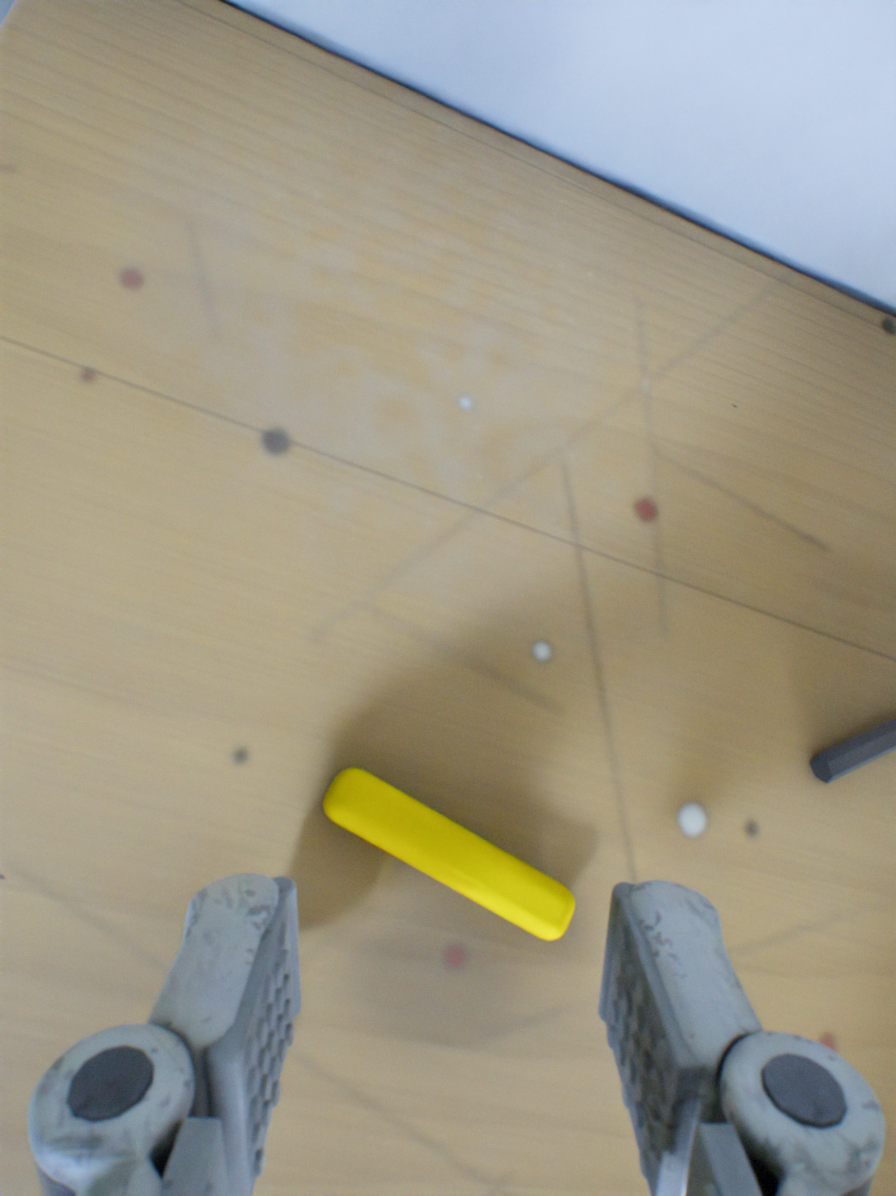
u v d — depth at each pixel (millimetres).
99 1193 69
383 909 128
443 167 164
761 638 160
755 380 175
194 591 131
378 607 139
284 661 133
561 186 171
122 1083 76
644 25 145
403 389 150
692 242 178
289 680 132
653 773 147
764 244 185
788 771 155
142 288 140
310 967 123
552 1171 127
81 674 123
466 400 153
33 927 114
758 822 151
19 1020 111
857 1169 71
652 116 162
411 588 142
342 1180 118
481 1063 127
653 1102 87
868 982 150
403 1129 122
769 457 171
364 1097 122
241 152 151
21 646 122
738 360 175
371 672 136
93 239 139
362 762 133
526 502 152
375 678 136
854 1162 71
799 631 163
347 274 152
